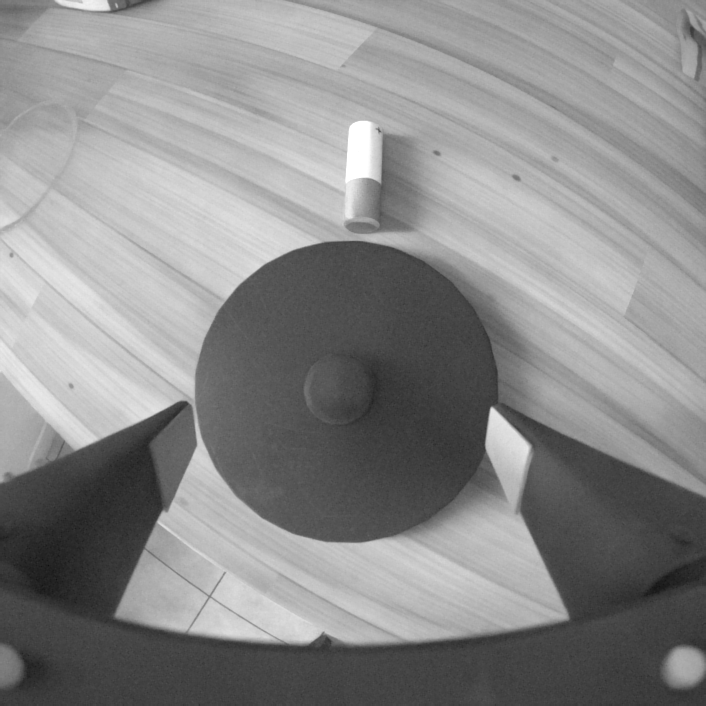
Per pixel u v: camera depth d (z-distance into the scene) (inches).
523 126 7.47
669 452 6.47
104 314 7.33
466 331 6.48
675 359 6.70
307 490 6.24
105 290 7.40
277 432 6.36
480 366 6.40
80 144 7.97
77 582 2.26
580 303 6.94
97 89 8.21
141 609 40.09
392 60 7.82
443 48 7.83
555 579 3.12
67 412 7.11
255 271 6.81
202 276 7.32
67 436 7.04
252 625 39.53
